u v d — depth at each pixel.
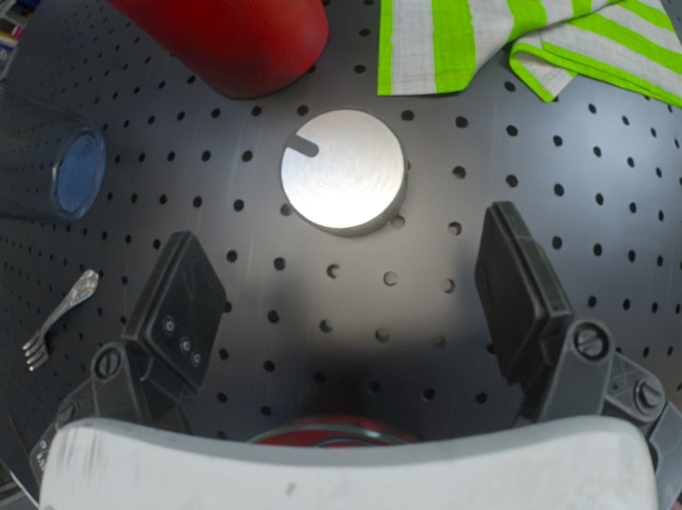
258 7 0.097
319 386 0.147
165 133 0.169
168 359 0.071
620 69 0.119
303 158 0.128
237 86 0.144
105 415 0.050
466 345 0.136
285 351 0.150
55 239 0.188
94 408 0.057
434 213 0.141
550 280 0.059
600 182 0.126
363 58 0.149
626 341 0.119
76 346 0.180
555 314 0.053
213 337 0.097
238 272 0.156
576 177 0.128
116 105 0.180
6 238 0.213
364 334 0.144
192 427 0.159
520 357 0.066
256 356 0.153
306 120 0.128
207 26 0.095
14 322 0.206
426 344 0.139
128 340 0.064
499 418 0.131
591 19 0.119
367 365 0.143
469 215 0.138
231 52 0.115
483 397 0.138
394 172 0.121
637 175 0.120
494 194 0.136
